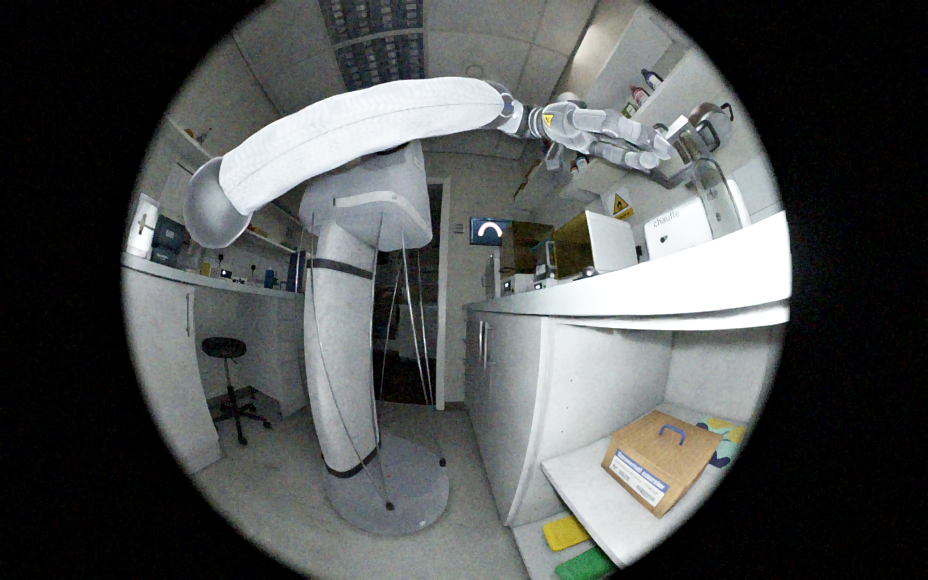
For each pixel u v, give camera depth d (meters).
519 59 0.696
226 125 0.349
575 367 0.316
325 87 0.784
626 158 0.160
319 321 0.481
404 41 0.579
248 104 0.437
